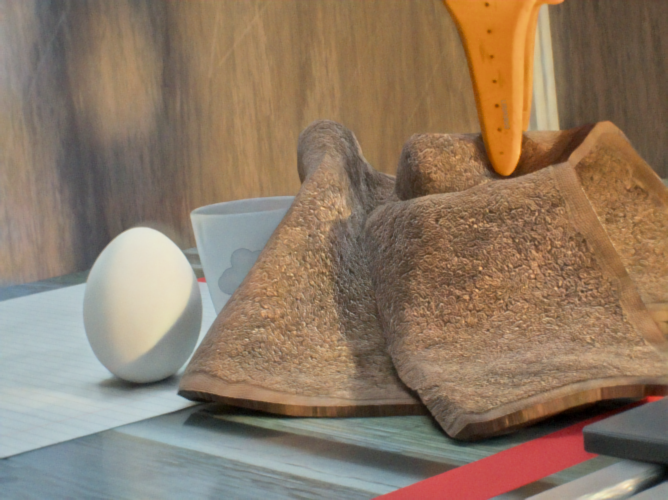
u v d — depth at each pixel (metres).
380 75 1.053
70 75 0.908
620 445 0.363
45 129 0.900
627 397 0.538
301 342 0.584
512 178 0.573
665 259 0.606
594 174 0.626
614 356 0.529
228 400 0.562
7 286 0.890
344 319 0.597
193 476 0.496
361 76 1.043
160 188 0.951
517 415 0.499
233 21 0.978
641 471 0.353
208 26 0.966
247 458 0.510
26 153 0.893
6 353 0.705
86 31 0.913
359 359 0.585
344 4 1.031
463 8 0.580
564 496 0.342
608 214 0.621
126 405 0.591
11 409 0.601
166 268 0.607
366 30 1.044
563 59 1.120
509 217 0.566
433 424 0.529
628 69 1.080
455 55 1.094
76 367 0.664
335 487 0.472
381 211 0.601
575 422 0.514
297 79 1.011
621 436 0.362
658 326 0.578
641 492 0.339
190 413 0.574
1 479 0.510
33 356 0.694
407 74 1.068
